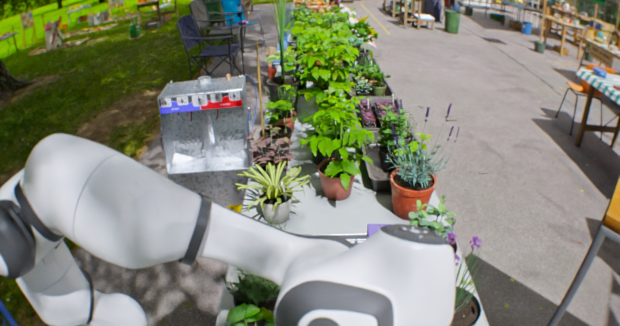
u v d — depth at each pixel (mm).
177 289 1914
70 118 4011
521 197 2514
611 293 1684
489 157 2994
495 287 1853
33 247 360
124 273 1995
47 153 344
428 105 3910
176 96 1900
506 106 3960
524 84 4689
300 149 1653
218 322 919
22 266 362
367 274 342
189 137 2199
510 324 1641
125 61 6071
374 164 1530
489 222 2304
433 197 1344
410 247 334
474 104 3970
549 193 2542
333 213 1284
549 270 1908
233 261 454
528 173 2780
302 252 441
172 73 5139
